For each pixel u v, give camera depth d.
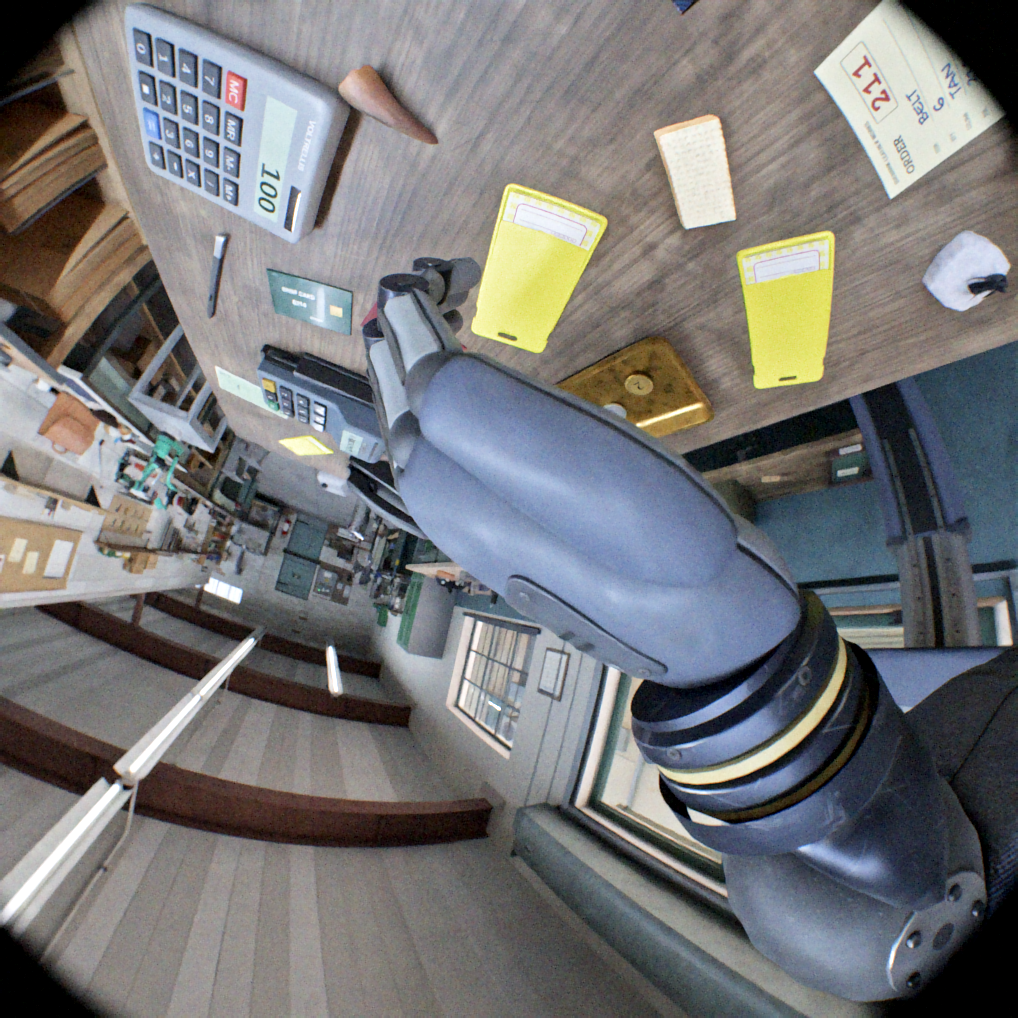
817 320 0.124
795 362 0.160
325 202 0.134
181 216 0.123
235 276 0.187
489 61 0.063
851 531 0.797
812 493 0.988
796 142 0.055
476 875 1.286
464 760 2.431
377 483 0.532
